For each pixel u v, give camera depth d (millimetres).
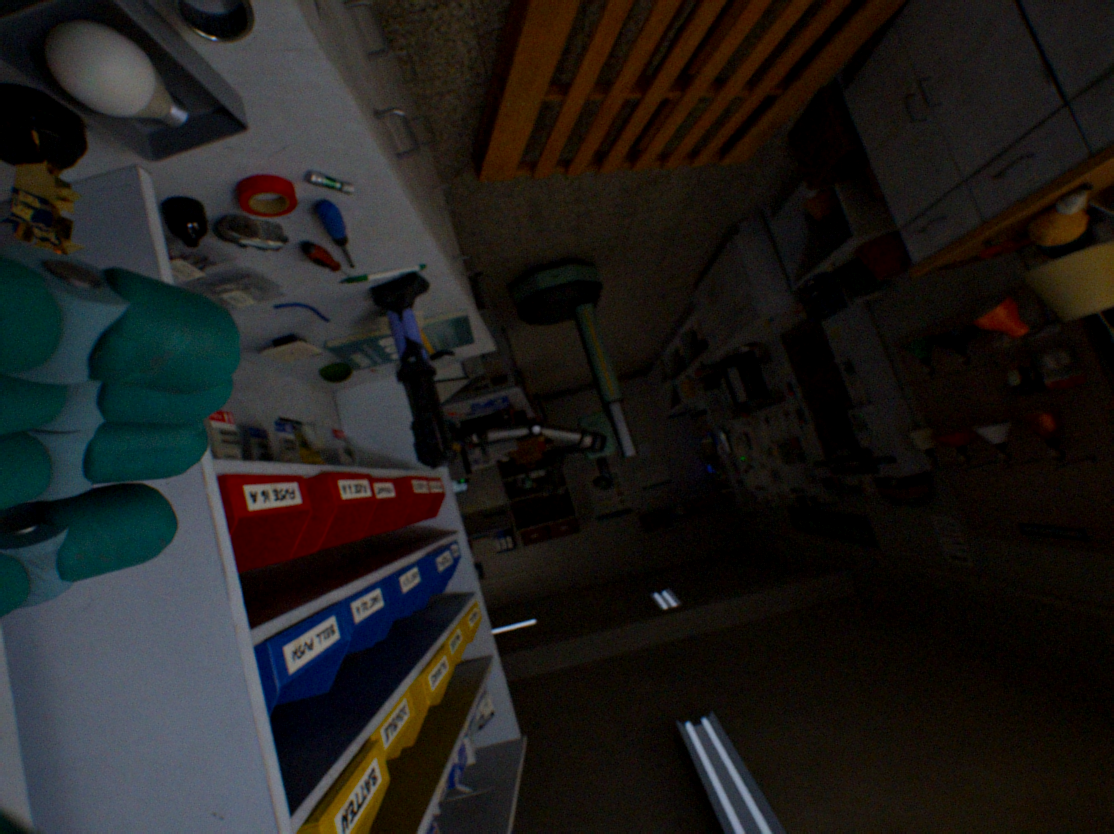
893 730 2520
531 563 7623
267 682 509
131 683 475
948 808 1975
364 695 788
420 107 1733
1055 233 1513
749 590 4610
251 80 475
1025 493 2484
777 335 4070
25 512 97
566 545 7624
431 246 850
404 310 925
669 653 4226
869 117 1978
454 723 1038
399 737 833
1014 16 1382
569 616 6168
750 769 2507
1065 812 1827
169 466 105
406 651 988
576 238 2973
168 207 592
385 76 1040
